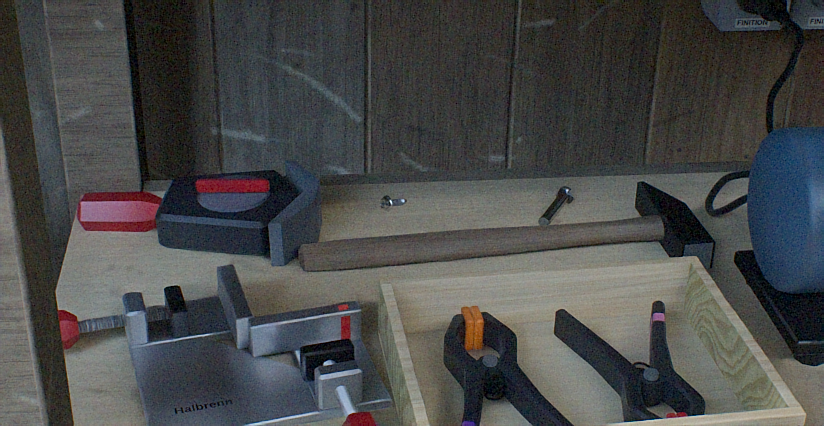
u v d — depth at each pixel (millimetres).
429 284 893
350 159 1244
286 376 857
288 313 879
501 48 1205
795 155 861
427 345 898
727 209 1037
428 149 1248
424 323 909
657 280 926
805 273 861
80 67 1045
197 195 1023
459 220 1071
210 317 919
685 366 883
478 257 1017
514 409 836
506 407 837
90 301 948
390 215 1076
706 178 1150
